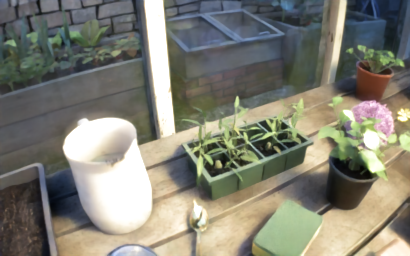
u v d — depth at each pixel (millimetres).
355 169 393
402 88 787
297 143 498
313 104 710
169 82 599
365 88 689
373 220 390
